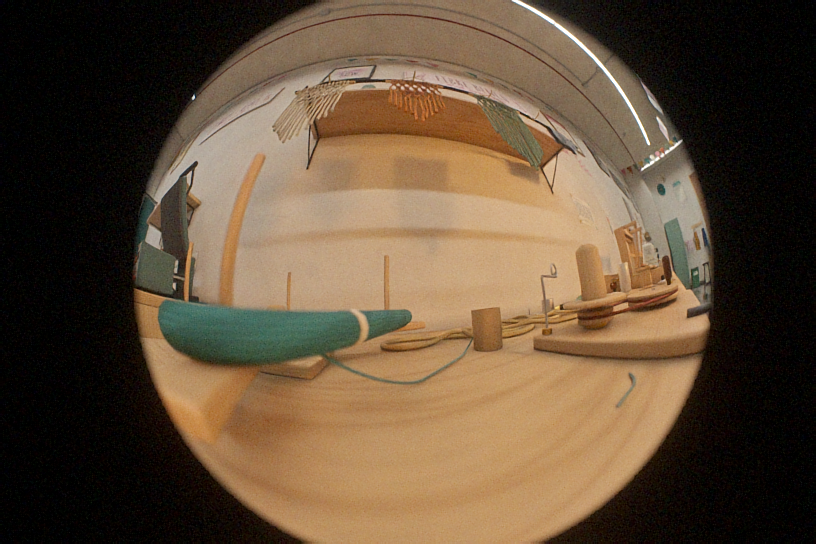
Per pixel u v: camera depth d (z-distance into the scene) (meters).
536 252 0.689
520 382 0.116
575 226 0.821
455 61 1.153
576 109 1.375
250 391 0.080
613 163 2.198
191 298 0.251
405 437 0.069
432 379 0.156
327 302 0.488
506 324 0.433
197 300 0.286
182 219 0.173
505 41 0.627
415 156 0.658
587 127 1.640
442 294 0.566
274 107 0.582
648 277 0.332
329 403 0.101
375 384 0.147
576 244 0.787
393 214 0.585
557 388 0.087
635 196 2.193
